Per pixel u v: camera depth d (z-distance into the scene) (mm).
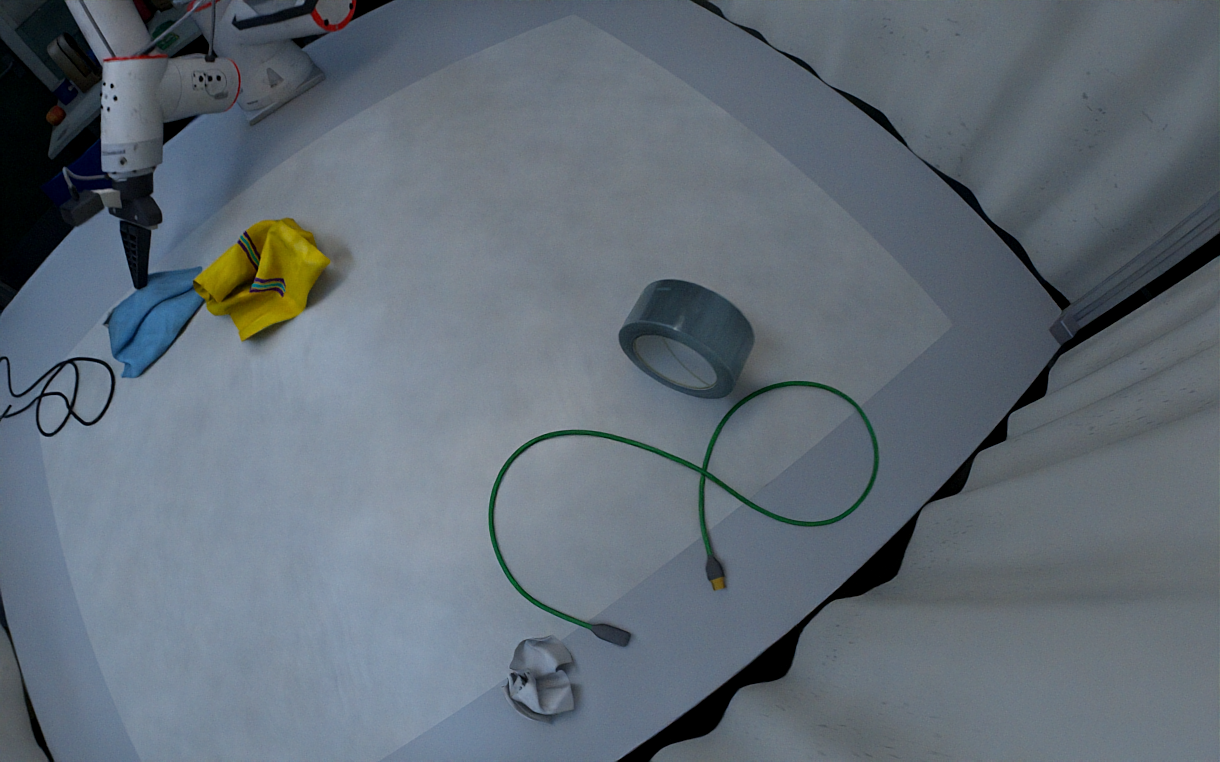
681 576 452
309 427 496
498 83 601
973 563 325
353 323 520
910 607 302
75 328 559
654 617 445
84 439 513
